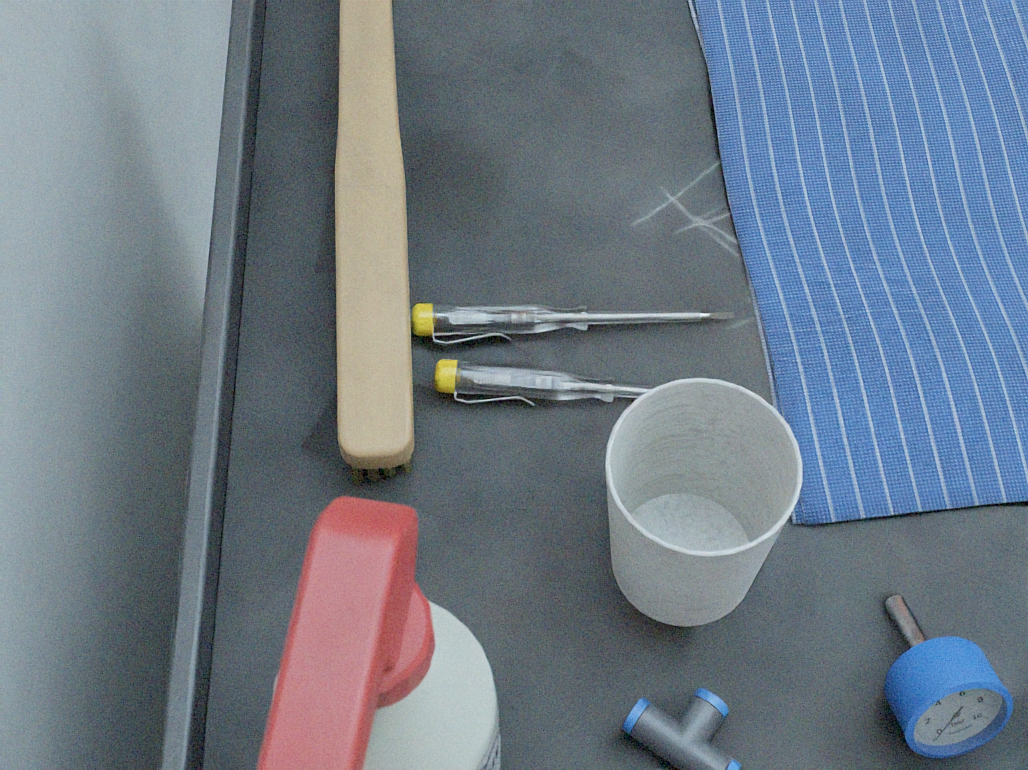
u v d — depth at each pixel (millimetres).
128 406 920
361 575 415
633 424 597
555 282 717
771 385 691
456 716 494
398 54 778
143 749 951
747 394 589
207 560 634
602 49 779
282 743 398
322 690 403
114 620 885
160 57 1014
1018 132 751
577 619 643
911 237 724
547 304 712
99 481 856
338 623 410
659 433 618
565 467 675
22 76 733
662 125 758
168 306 1027
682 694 629
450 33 784
